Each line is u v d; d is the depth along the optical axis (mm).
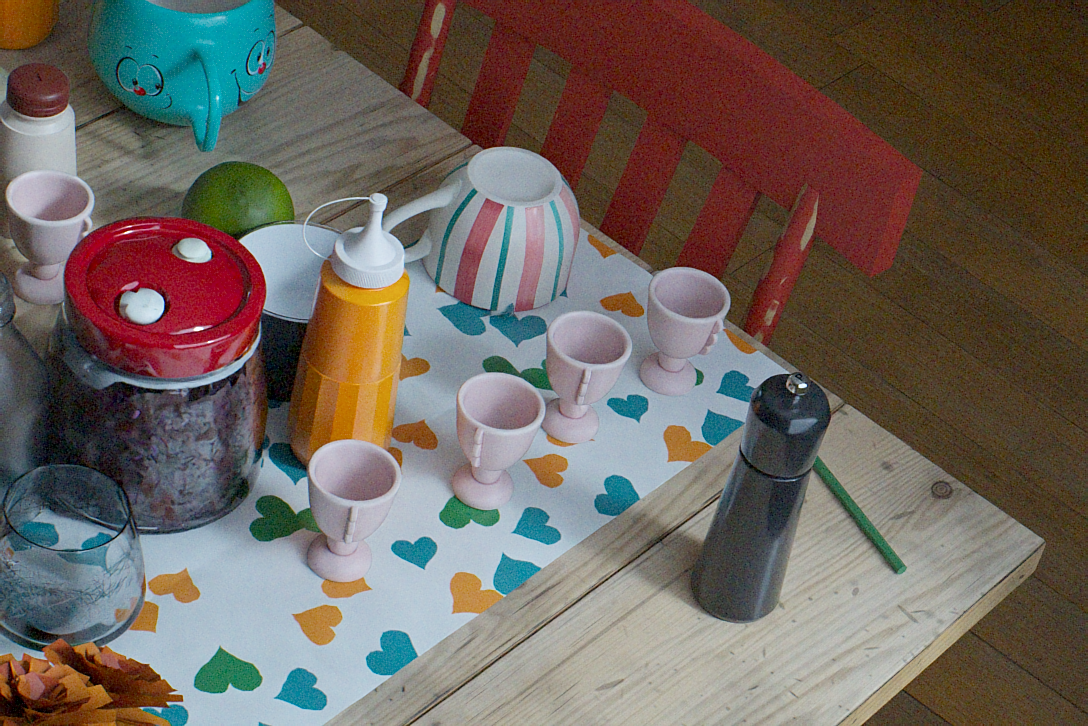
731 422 1792
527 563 1642
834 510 1758
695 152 3264
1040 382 3126
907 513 1777
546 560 1648
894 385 3046
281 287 1740
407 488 1658
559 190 1798
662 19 1876
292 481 1633
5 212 1708
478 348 1772
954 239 3284
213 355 1501
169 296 1504
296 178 1848
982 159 3427
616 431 1753
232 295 1527
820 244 3200
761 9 3537
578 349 1730
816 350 3052
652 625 1635
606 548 1672
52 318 1677
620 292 1857
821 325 3088
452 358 1757
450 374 1745
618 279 1866
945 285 3211
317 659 1536
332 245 1721
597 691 1582
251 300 1526
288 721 1496
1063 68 3642
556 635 1606
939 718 2682
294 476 1637
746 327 1908
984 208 3350
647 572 1667
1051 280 3279
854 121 1836
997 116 3510
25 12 1838
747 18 3512
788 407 1567
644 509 1708
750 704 1610
